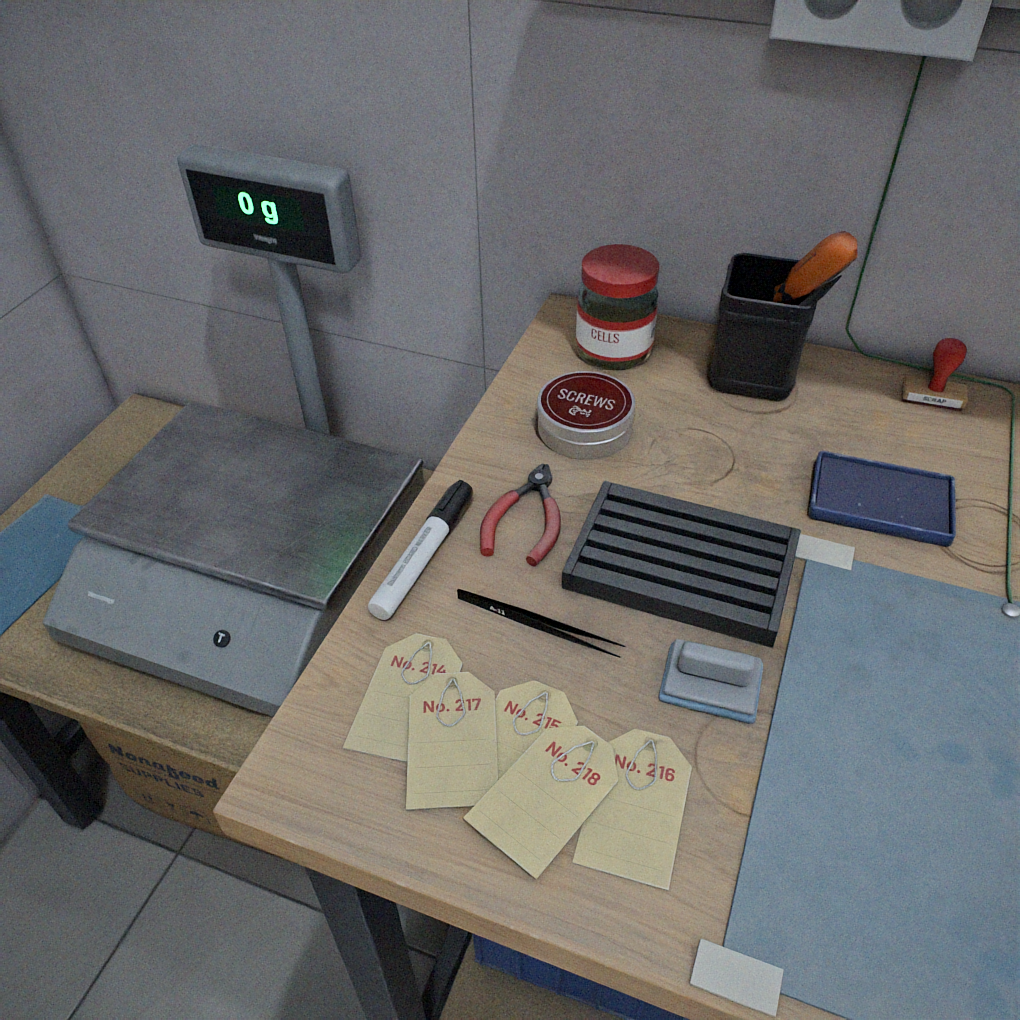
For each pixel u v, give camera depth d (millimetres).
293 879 1326
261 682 912
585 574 650
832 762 563
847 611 645
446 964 1081
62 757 1282
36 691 965
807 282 728
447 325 1032
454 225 939
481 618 647
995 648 621
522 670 616
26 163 1099
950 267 786
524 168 868
